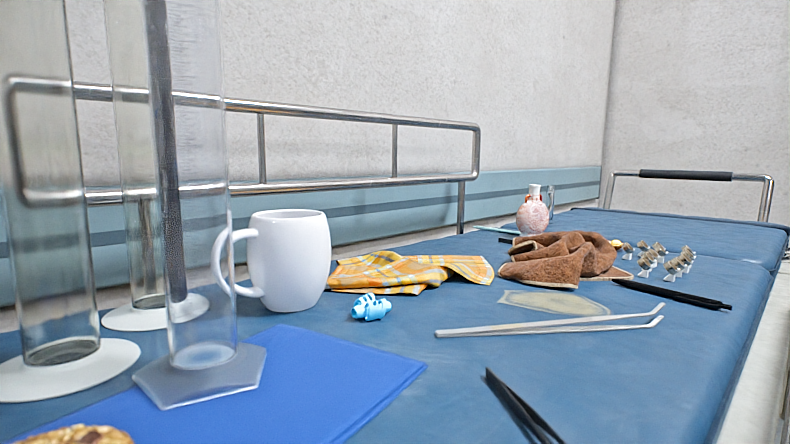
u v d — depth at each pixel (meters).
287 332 0.441
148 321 0.461
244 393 0.331
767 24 1.677
